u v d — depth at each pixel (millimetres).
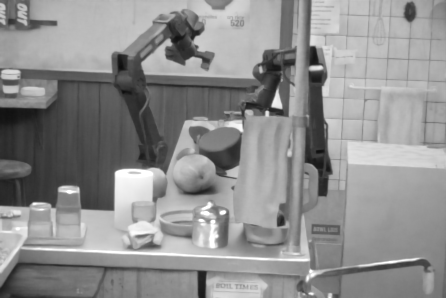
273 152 3215
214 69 6189
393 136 6149
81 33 6173
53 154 6284
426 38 6137
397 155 5240
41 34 6179
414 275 5097
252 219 3246
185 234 3387
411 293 5111
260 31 6151
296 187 3224
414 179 5028
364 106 6205
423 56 6153
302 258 3225
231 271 3222
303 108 3189
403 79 6175
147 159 3970
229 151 4024
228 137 4065
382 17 6124
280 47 6139
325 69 3962
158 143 3998
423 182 5027
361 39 6145
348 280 5124
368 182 5046
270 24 6143
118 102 6229
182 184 3875
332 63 6169
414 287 5105
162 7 6141
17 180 5993
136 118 3934
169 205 3745
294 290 3248
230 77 6191
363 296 5130
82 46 6184
